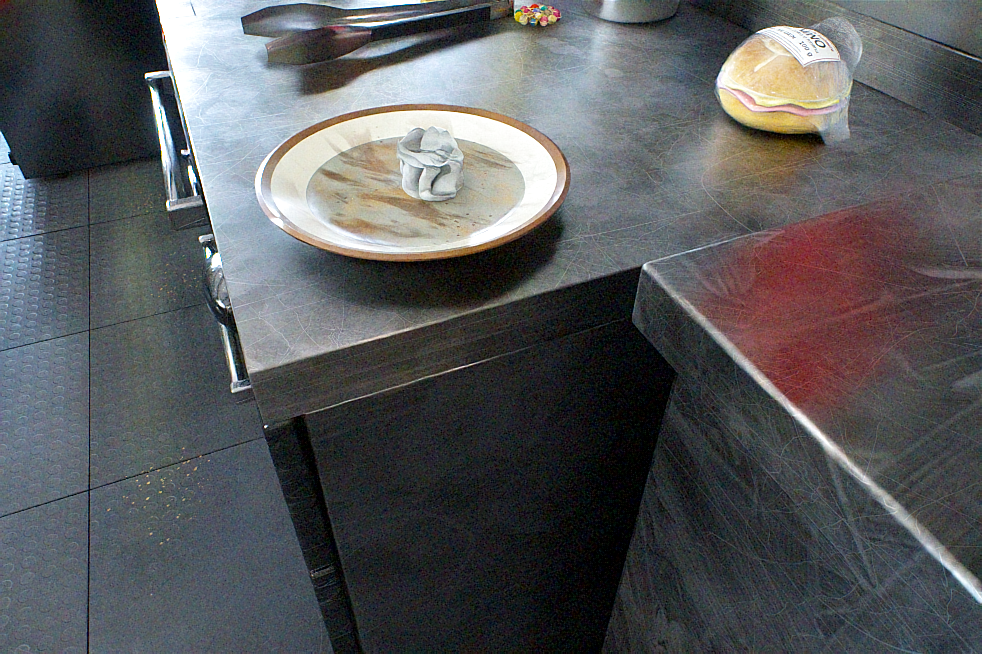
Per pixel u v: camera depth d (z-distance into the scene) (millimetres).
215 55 642
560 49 661
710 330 298
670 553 428
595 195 458
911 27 548
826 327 298
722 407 303
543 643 701
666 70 623
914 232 354
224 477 1344
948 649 225
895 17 558
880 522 236
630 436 517
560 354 421
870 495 238
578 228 428
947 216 366
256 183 426
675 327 321
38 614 1140
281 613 1141
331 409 370
